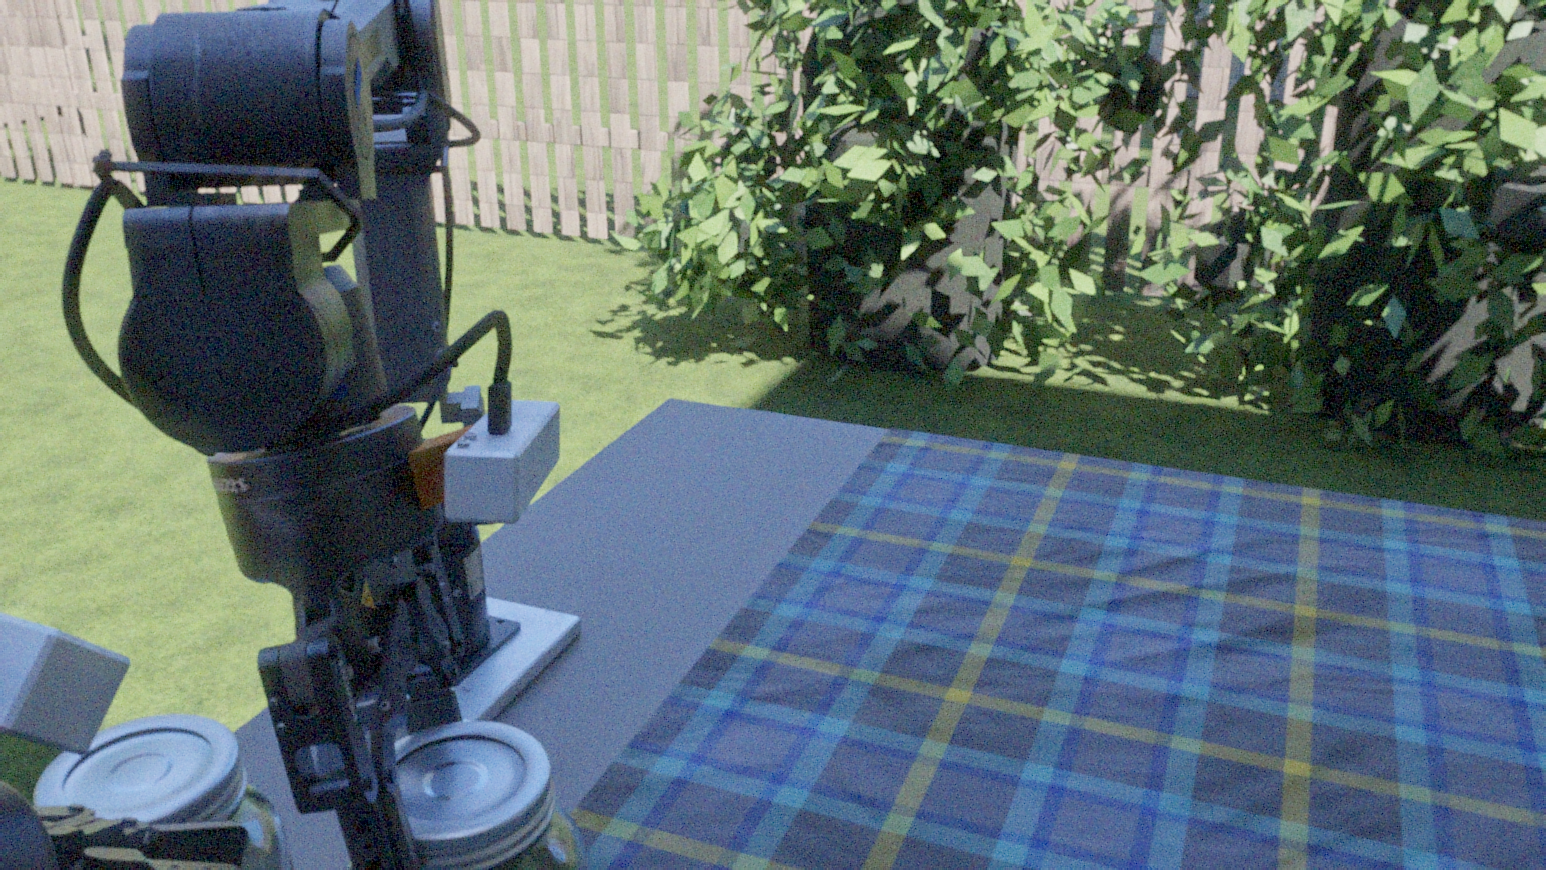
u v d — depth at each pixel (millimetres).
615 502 1135
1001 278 3928
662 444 1252
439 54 698
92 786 506
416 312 786
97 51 6015
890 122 3485
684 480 1176
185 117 423
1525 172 2908
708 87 4918
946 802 760
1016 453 1226
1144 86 3711
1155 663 895
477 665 869
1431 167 3186
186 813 493
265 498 447
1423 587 989
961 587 993
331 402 454
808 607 967
